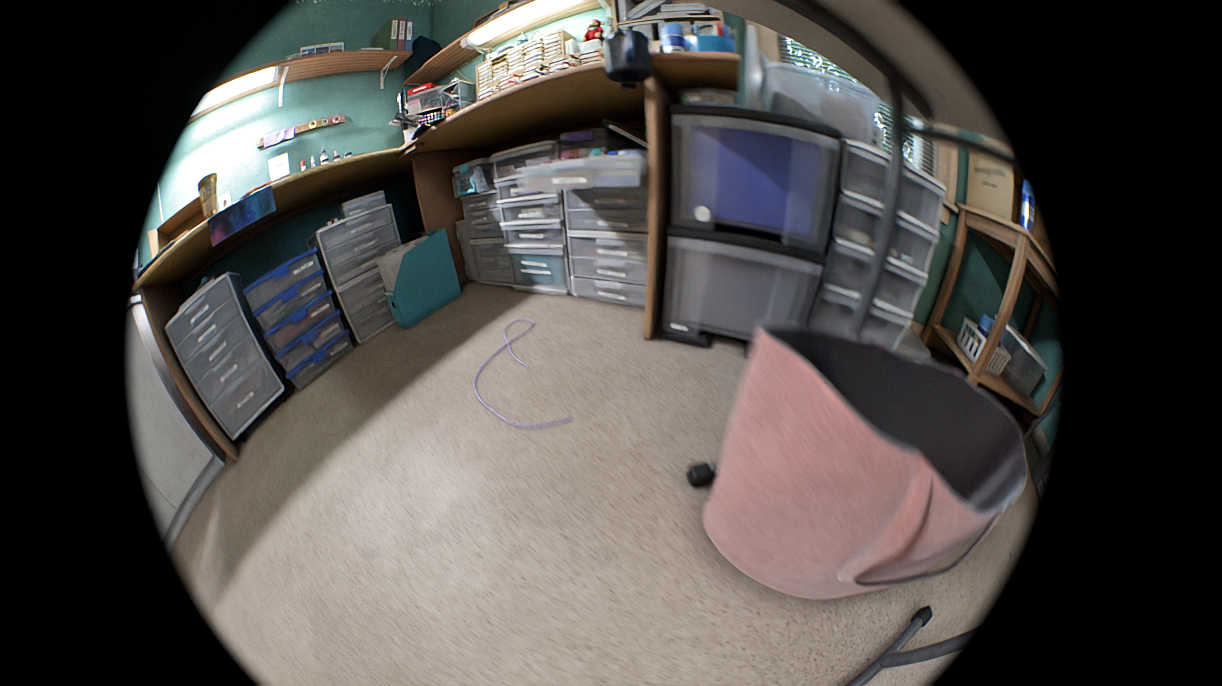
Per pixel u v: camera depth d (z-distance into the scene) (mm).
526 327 905
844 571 128
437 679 153
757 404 220
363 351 862
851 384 232
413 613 234
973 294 391
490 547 349
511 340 831
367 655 142
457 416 585
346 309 818
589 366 716
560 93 531
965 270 390
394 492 412
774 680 131
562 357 754
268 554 193
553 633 243
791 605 222
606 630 247
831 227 462
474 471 467
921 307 649
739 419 254
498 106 561
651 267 665
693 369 683
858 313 252
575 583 307
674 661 198
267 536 225
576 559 338
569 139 706
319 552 262
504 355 778
